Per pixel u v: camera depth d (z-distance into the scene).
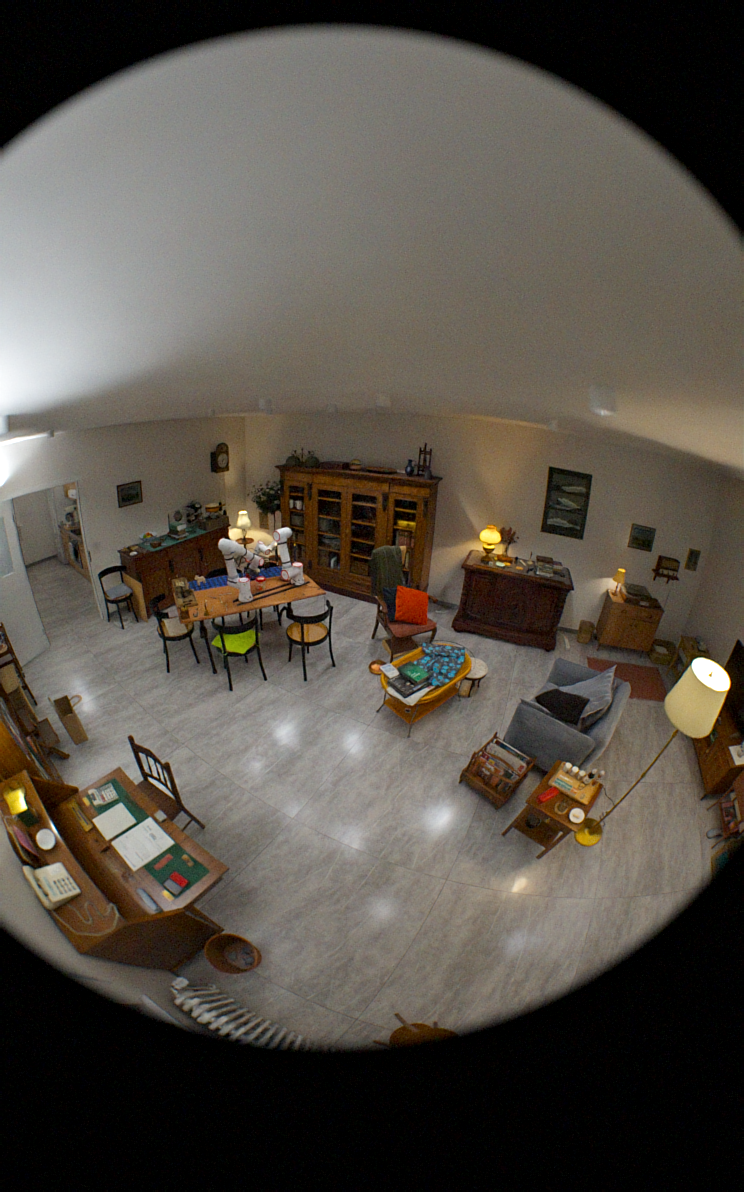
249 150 0.102
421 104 0.059
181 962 0.569
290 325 0.551
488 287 0.306
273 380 1.341
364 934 0.972
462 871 1.356
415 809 1.956
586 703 1.930
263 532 6.544
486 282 0.294
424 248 0.242
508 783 1.801
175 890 0.784
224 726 2.767
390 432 4.800
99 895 0.486
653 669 2.855
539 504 3.962
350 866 1.505
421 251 0.249
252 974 0.630
